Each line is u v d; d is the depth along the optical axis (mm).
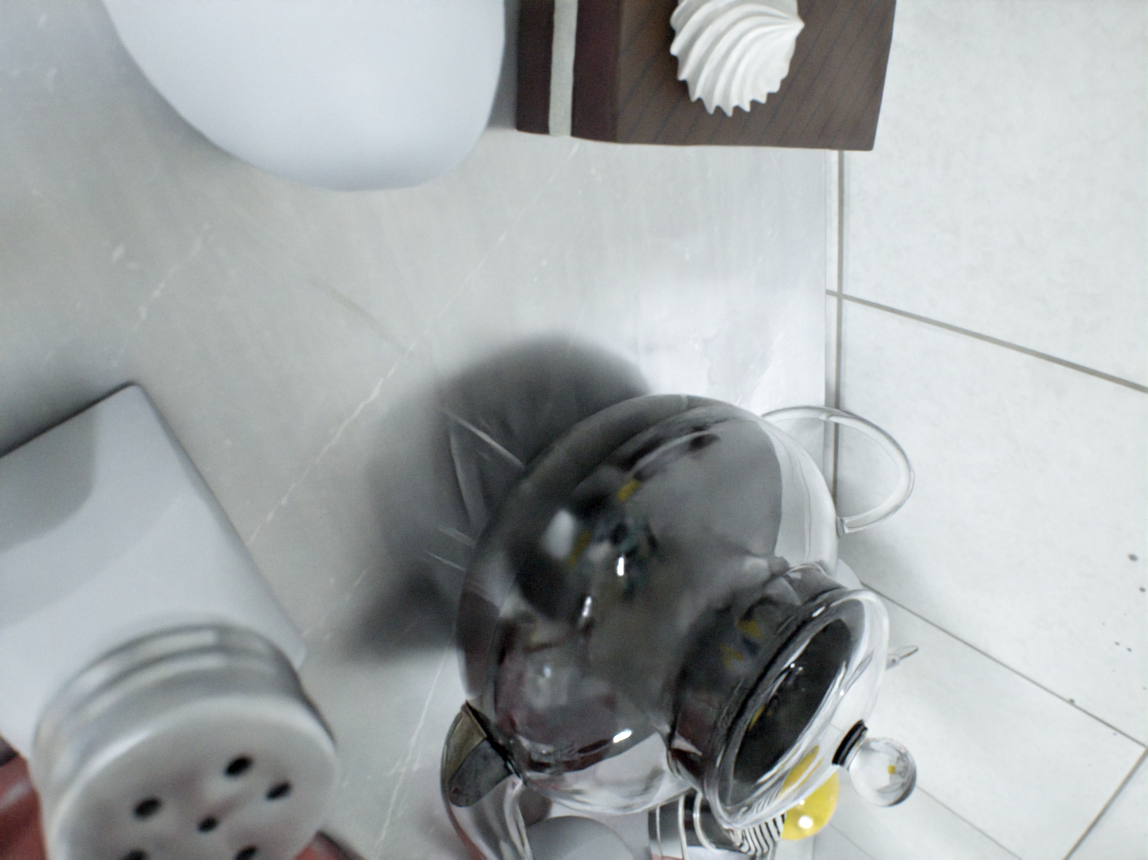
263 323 162
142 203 136
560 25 164
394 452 199
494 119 181
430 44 102
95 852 75
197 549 105
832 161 295
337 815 237
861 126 219
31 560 102
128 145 130
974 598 364
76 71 119
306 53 94
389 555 211
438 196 179
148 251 140
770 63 149
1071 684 337
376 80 101
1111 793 349
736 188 254
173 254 144
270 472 177
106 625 92
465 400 209
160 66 97
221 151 142
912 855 574
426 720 250
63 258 130
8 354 129
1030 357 270
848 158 288
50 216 126
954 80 236
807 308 316
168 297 146
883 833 596
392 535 209
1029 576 326
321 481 187
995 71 223
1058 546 304
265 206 153
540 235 205
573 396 238
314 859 218
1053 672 343
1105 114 203
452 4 102
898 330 315
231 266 153
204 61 94
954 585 371
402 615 224
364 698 226
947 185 260
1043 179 230
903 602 412
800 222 288
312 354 173
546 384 228
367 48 97
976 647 381
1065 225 233
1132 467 257
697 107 170
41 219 125
